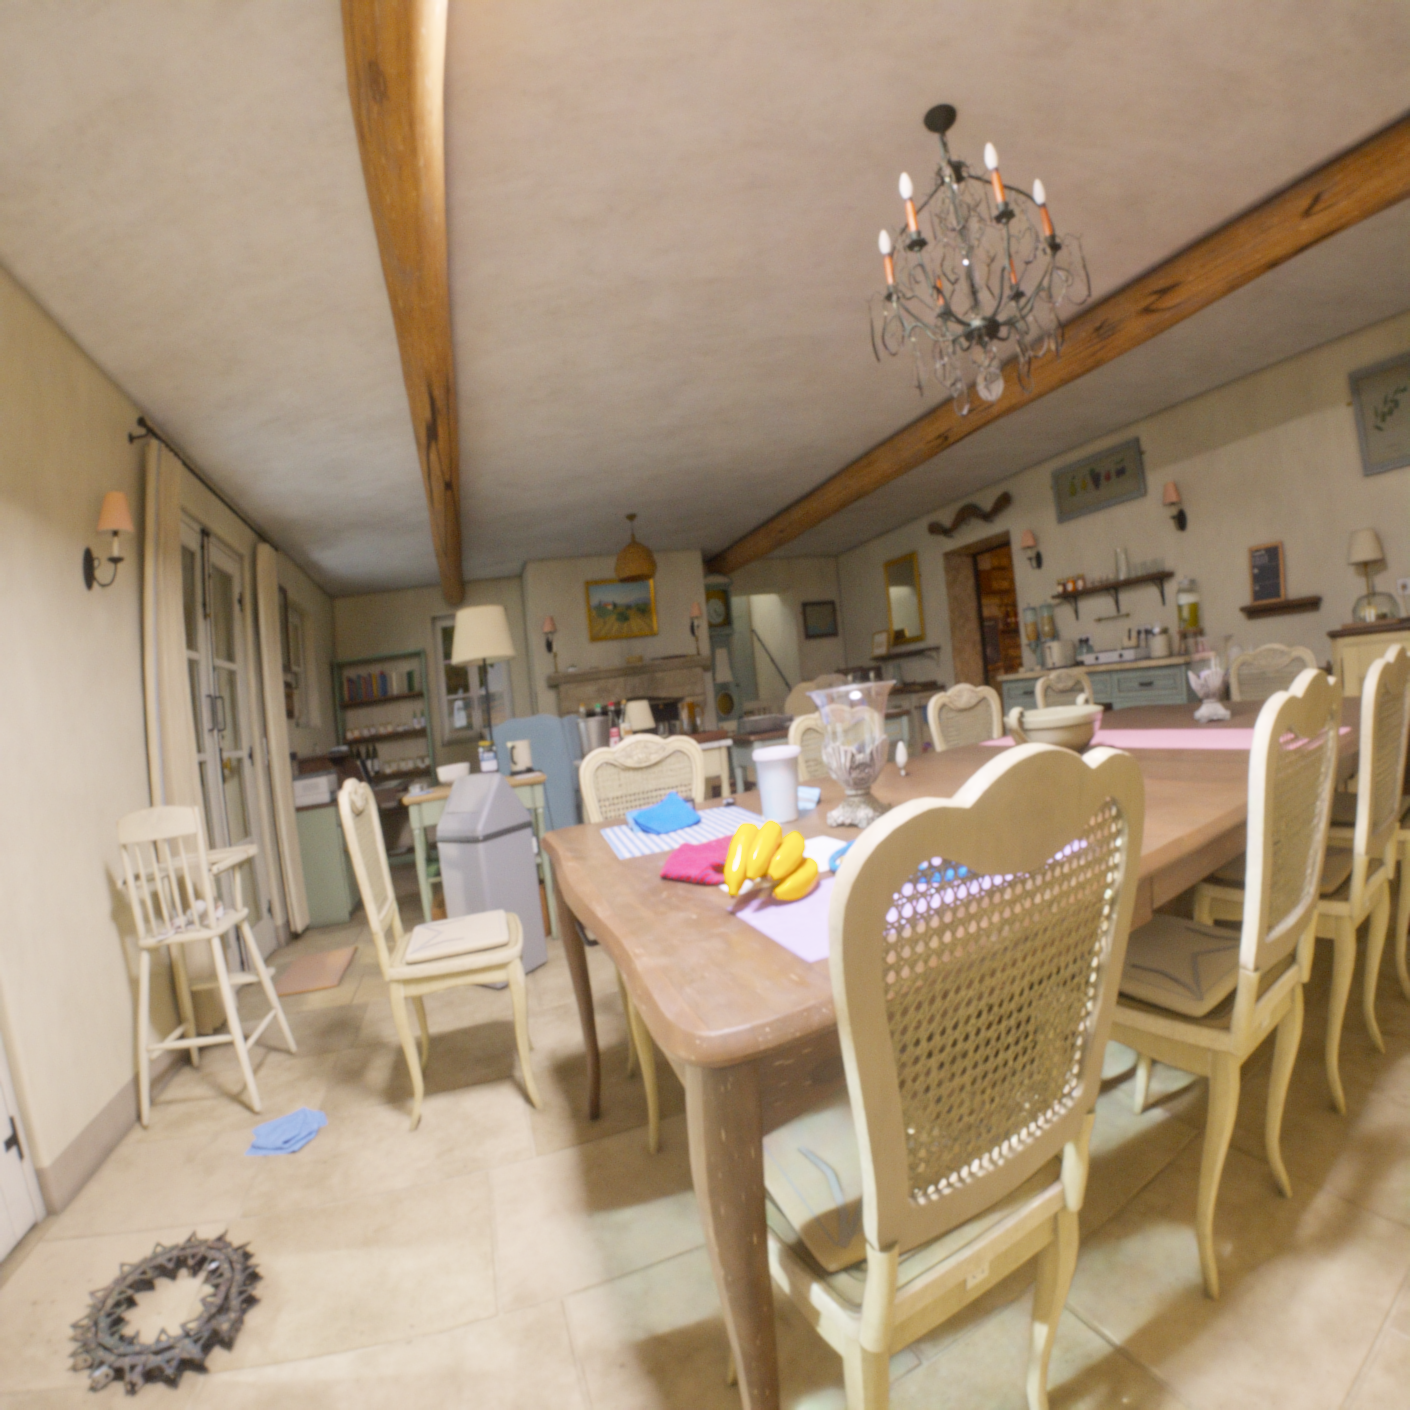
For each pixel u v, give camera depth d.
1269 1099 1.026
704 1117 0.613
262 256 1.700
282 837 3.790
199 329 1.909
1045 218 1.531
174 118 1.121
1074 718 1.655
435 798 3.305
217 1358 0.938
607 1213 1.441
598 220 1.994
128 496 2.135
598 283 2.351
